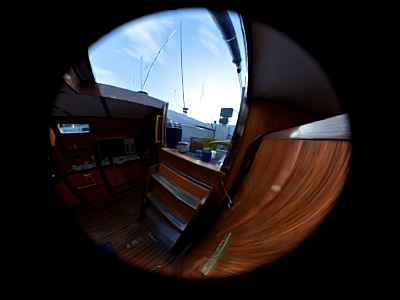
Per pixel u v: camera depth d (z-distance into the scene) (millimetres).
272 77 101
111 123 723
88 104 200
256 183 133
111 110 474
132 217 552
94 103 233
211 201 466
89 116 376
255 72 114
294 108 154
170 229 371
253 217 57
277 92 149
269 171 96
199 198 426
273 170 83
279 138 88
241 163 334
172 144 825
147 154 1659
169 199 533
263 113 251
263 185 94
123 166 977
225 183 396
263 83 145
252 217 59
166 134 765
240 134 316
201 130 1463
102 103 283
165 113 662
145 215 536
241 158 338
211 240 98
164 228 367
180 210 451
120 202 709
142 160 1330
